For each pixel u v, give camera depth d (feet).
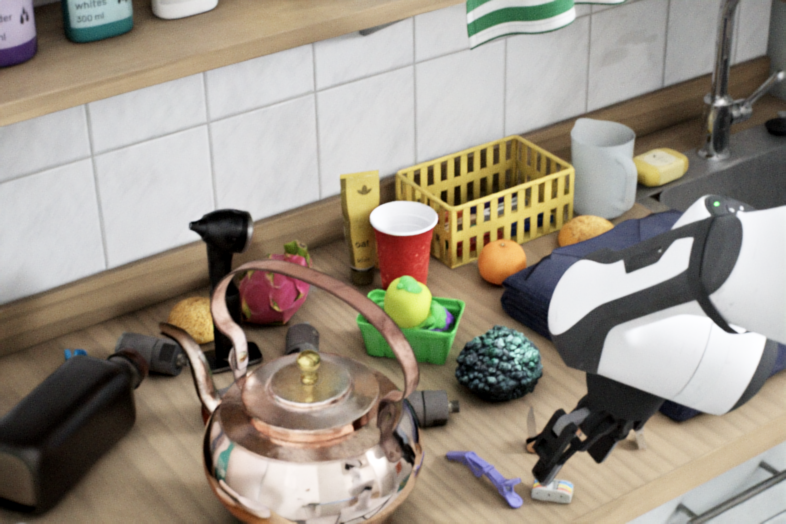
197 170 5.846
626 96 7.086
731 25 6.654
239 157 5.937
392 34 6.128
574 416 4.433
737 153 7.000
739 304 3.289
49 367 5.561
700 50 7.258
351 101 6.147
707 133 6.897
